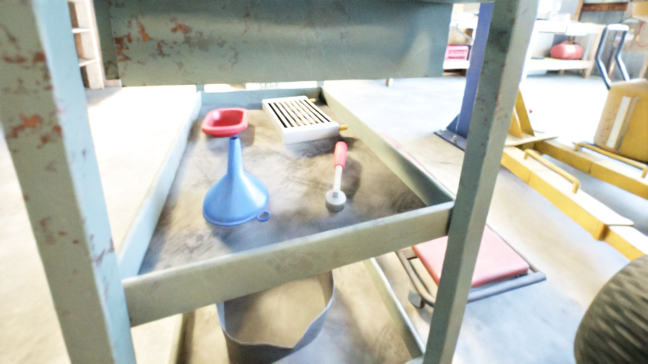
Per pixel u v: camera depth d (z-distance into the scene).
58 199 0.178
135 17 0.253
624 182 1.212
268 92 0.930
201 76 0.286
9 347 0.594
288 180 0.488
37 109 0.162
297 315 0.558
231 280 0.280
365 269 0.673
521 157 1.323
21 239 0.868
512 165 1.325
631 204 1.198
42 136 0.166
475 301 0.675
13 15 0.148
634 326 0.456
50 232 0.182
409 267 0.742
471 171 0.338
